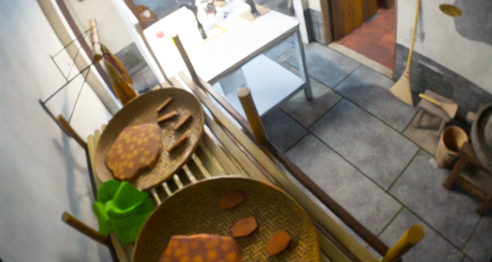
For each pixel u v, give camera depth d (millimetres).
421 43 1808
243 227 549
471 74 1463
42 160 641
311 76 2725
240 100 649
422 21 1682
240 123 839
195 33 2314
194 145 731
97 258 575
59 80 1231
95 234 565
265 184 589
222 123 820
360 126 2114
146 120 927
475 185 1318
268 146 743
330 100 2420
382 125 2044
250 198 609
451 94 1745
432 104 1711
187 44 2209
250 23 2161
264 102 2303
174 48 2229
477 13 1173
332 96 2447
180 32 2427
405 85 2044
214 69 1829
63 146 867
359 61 2667
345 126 2164
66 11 2543
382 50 2692
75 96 1393
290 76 2447
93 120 1507
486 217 1092
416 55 1923
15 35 821
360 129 2093
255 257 496
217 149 751
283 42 3295
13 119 573
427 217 1358
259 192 607
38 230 409
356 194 1707
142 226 589
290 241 503
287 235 508
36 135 686
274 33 1950
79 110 1333
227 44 2018
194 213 615
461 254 1021
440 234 1222
